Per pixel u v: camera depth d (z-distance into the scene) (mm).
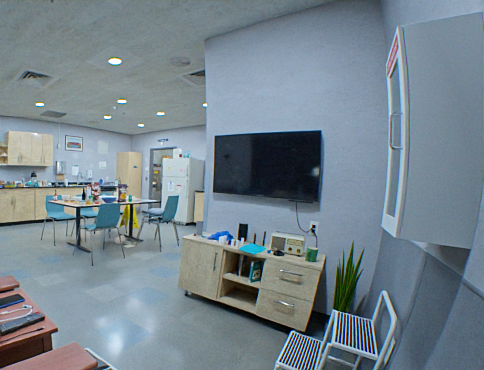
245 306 1780
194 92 3798
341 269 1435
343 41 1232
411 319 524
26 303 935
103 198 3698
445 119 321
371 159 1233
